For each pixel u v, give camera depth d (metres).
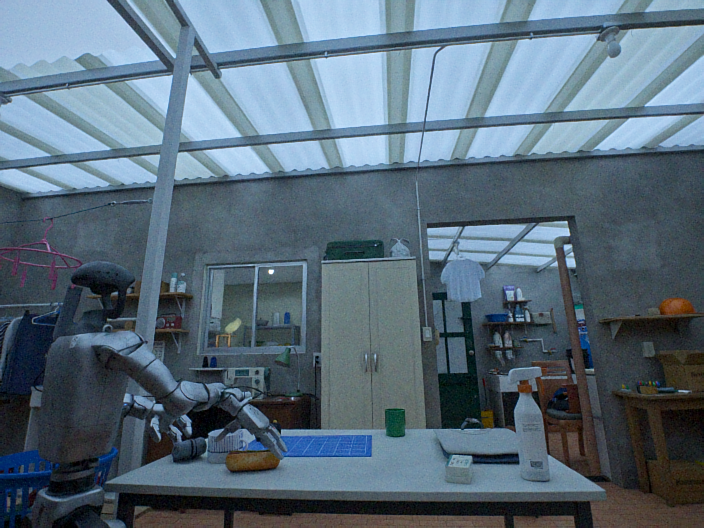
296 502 0.822
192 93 2.339
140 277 3.487
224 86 2.258
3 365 2.883
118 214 3.705
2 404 3.130
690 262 2.984
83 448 0.766
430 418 2.887
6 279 3.650
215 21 1.770
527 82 2.357
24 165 3.042
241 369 2.808
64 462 0.739
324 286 2.841
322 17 1.769
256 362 2.859
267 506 0.826
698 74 2.236
